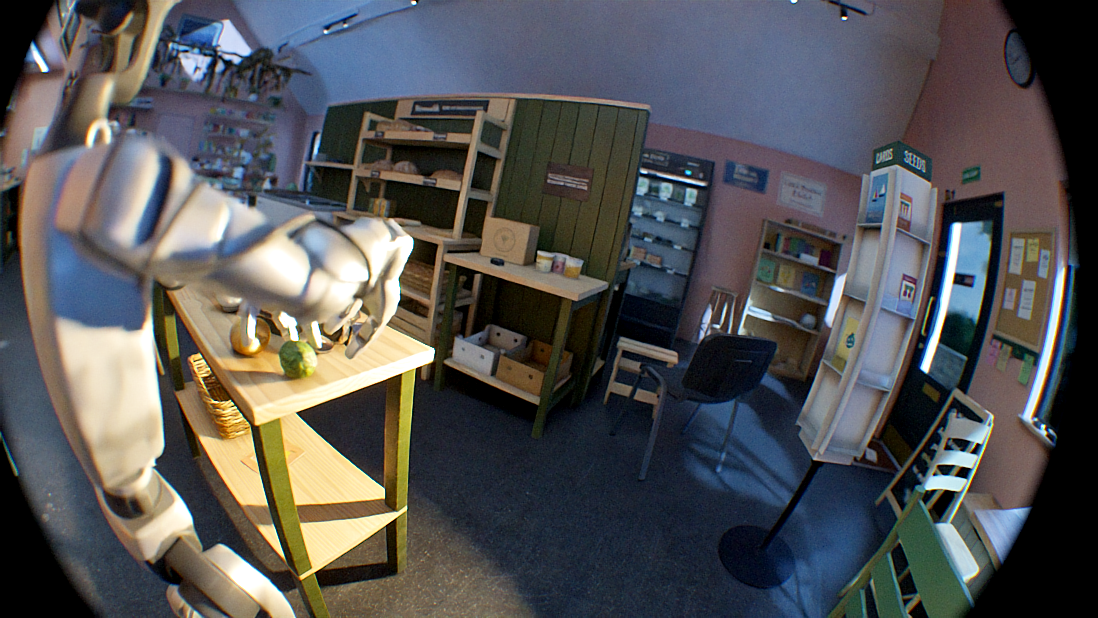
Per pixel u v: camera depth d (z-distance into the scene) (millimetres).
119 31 116
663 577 1013
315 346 559
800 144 3398
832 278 3270
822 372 1043
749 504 1435
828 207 3410
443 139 2138
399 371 686
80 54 1578
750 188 3838
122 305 159
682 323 4350
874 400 828
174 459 882
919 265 736
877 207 829
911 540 248
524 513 1301
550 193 2262
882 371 814
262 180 4751
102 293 138
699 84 3516
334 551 628
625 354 3436
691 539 1214
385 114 2848
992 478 517
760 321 3902
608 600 909
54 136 79
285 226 230
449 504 1267
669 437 2055
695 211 4075
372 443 1504
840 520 1209
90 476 115
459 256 1988
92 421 120
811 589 822
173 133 4617
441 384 2121
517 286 2418
